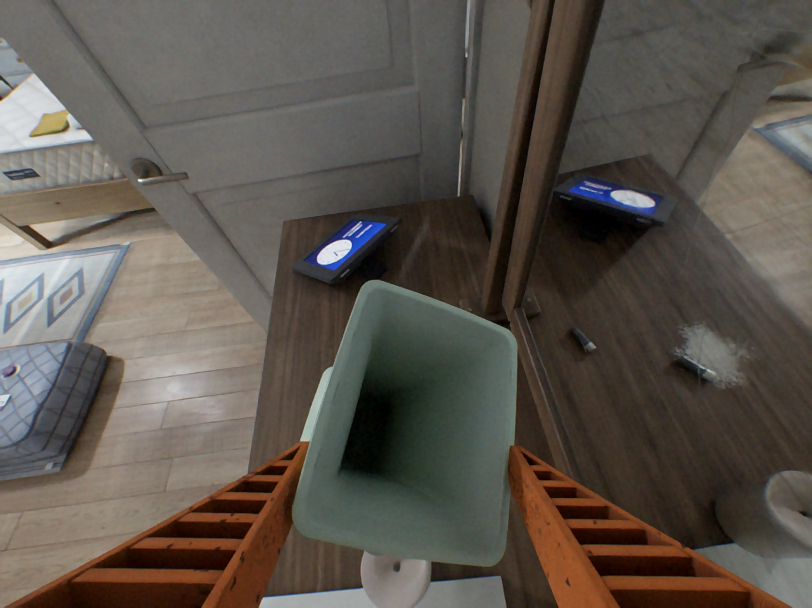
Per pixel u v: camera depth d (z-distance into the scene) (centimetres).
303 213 104.9
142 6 61.7
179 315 179.0
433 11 69.1
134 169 84.4
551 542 8.8
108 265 203.7
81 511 130.1
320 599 42.3
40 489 135.7
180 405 150.9
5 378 140.9
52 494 134.3
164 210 95.9
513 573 42.5
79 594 6.7
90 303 188.1
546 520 9.1
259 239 110.4
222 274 120.3
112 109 73.9
